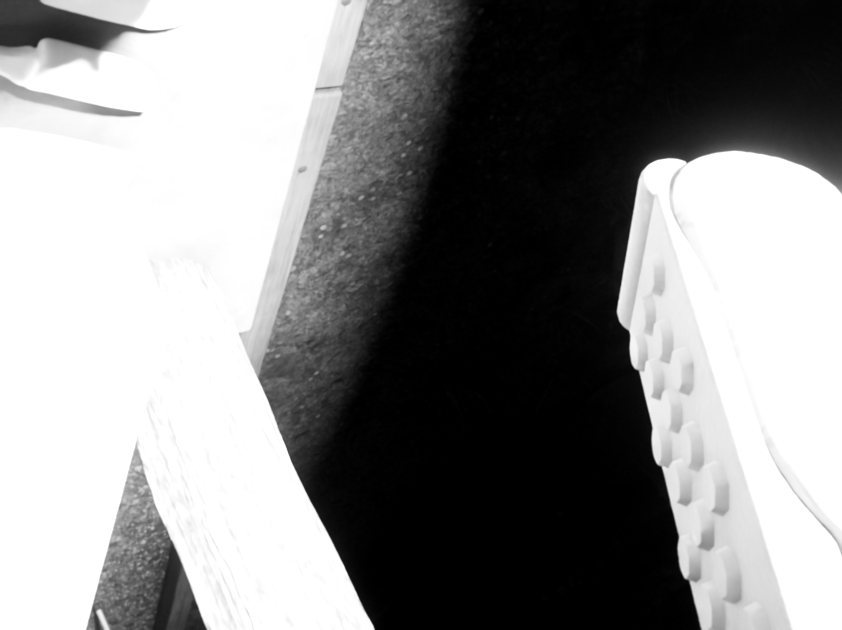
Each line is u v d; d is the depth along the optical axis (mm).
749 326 53
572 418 4466
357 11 1712
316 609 531
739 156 63
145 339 71
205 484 559
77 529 58
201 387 597
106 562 3506
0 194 65
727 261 56
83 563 57
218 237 667
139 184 585
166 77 527
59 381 56
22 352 55
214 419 585
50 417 55
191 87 541
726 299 55
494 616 5315
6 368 54
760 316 53
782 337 52
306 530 565
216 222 653
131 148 558
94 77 485
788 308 53
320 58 572
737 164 62
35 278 58
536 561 5734
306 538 560
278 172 641
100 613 3770
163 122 553
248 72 553
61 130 521
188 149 581
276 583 531
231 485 560
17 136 487
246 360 645
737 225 57
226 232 667
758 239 57
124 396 65
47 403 54
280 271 2275
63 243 61
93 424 59
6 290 58
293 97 588
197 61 528
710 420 52
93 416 59
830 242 57
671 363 58
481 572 5690
